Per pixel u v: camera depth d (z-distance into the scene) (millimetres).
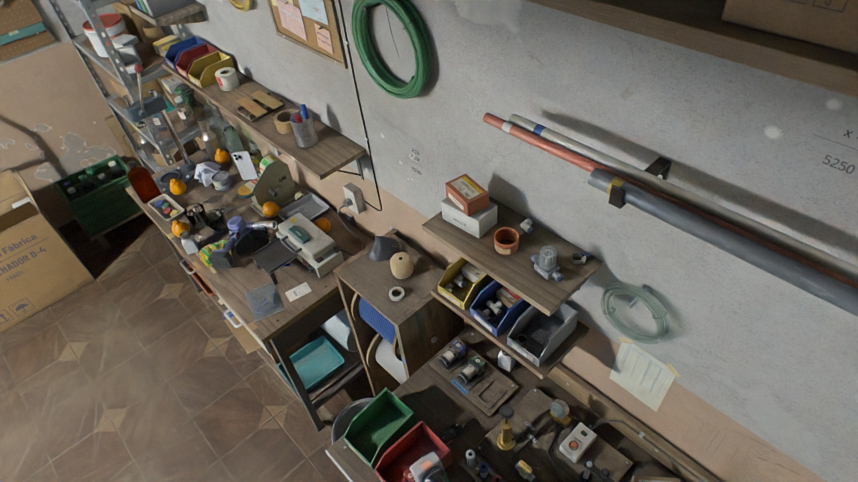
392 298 1782
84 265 3345
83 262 3477
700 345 1203
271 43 1983
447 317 1924
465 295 1586
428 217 1821
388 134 1715
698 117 913
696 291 1126
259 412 2627
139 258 3461
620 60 963
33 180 3353
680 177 1003
